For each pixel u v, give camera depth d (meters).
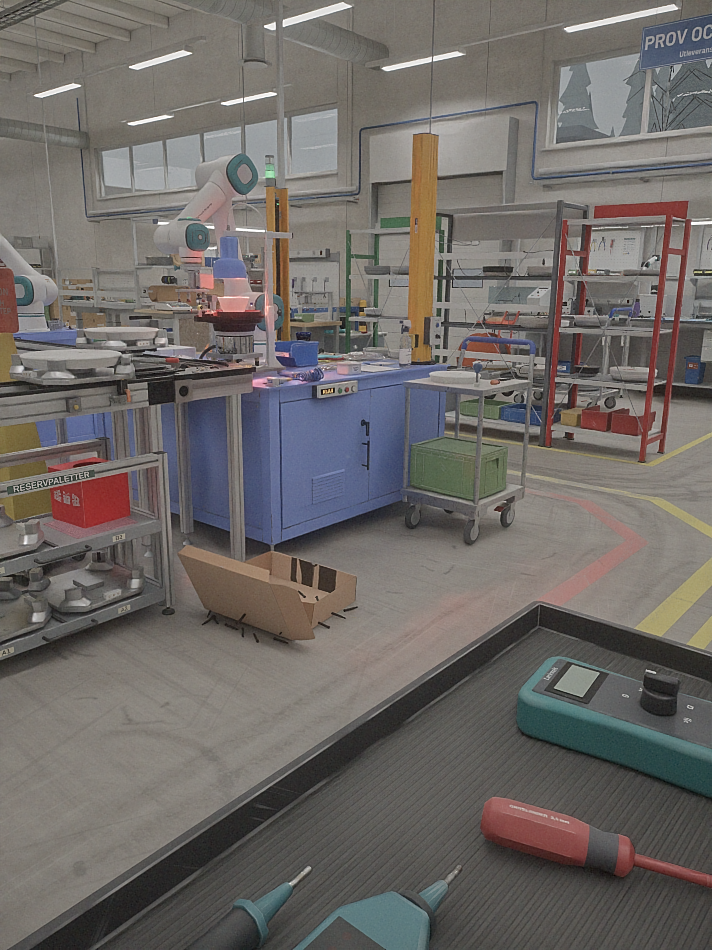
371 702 2.300
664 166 8.409
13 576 3.200
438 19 9.923
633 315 8.400
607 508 4.321
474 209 6.107
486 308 6.029
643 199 8.678
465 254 6.102
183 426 3.498
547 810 0.448
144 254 15.038
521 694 0.566
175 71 13.430
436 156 3.897
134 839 1.726
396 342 11.083
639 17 8.343
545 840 0.434
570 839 0.432
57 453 2.831
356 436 3.658
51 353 2.610
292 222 12.287
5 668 2.476
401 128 10.606
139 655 2.572
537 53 9.156
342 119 11.243
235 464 3.118
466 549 3.630
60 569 3.324
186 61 13.197
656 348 5.230
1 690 2.344
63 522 2.745
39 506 3.233
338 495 3.622
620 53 8.621
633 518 4.141
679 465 5.373
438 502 3.729
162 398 2.783
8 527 2.580
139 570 2.769
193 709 2.252
